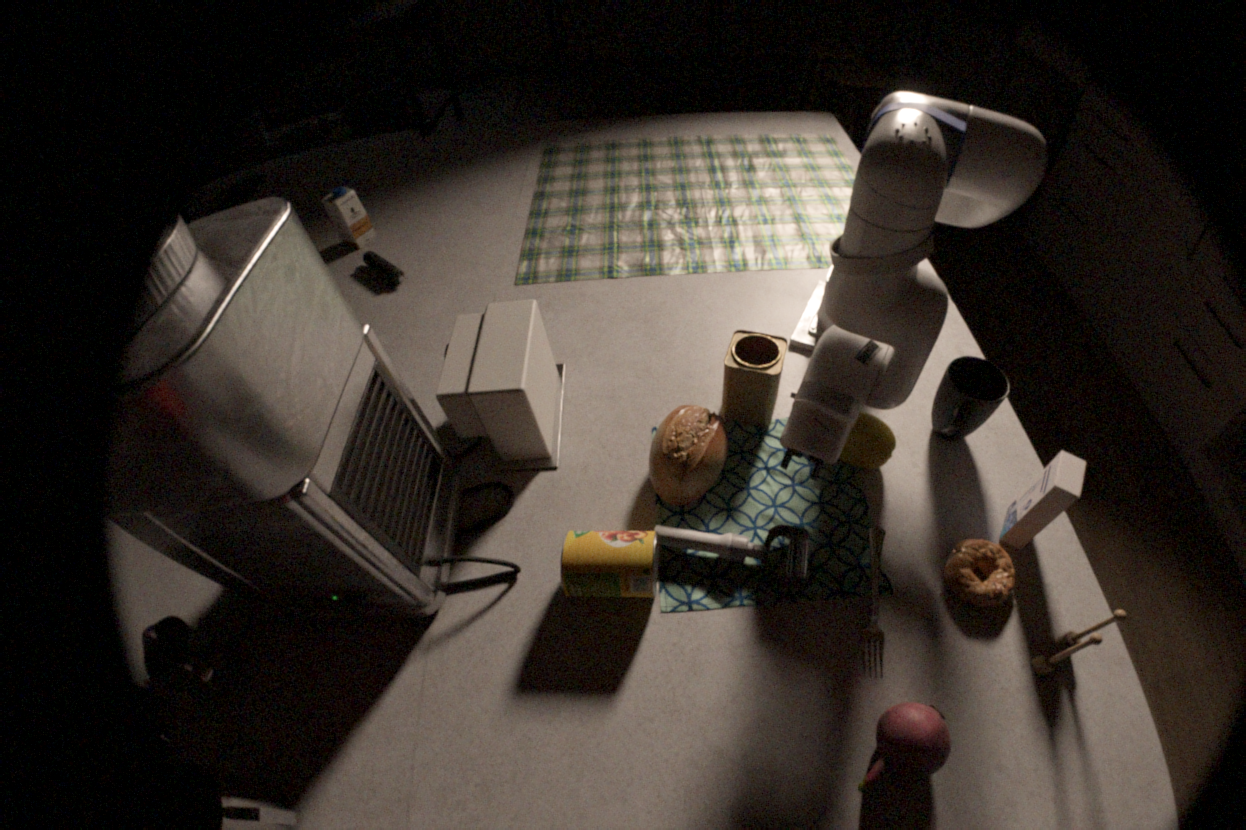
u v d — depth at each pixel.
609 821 0.481
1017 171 0.419
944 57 3.175
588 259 0.961
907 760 0.458
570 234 1.009
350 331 0.425
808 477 0.694
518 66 4.148
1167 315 1.767
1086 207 2.096
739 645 0.574
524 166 1.183
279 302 0.333
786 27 4.067
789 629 0.584
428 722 0.527
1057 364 2.093
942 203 0.608
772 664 0.563
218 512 0.368
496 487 0.687
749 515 0.663
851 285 0.486
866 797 0.491
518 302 0.678
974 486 0.687
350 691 0.542
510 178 1.151
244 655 0.558
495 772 0.503
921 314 0.480
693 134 1.268
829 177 1.142
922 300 0.475
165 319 0.272
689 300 0.895
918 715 0.470
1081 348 2.153
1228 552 1.604
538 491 0.684
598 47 4.105
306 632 0.577
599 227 1.022
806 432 0.589
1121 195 1.877
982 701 0.538
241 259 0.300
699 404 0.766
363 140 3.416
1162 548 1.620
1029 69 2.506
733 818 0.483
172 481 0.320
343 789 0.487
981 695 0.541
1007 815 0.475
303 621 0.566
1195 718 1.308
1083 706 0.530
